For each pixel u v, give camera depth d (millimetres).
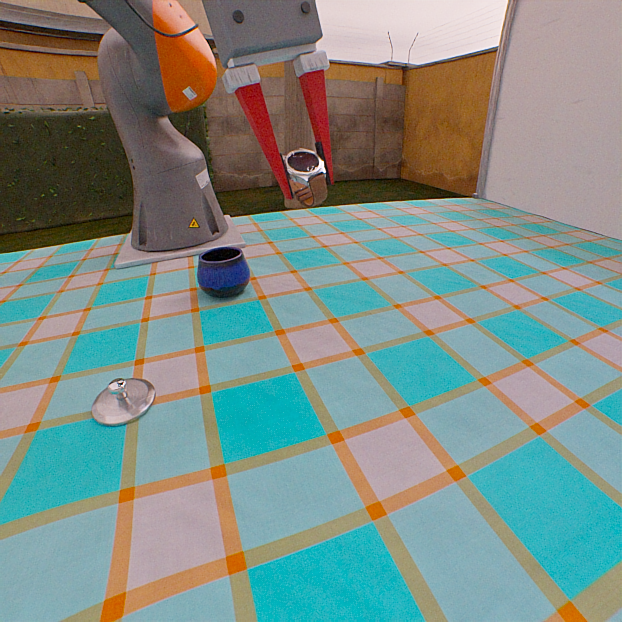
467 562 188
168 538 203
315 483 245
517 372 349
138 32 474
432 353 386
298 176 219
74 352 388
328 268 610
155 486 237
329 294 520
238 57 180
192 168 663
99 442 271
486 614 164
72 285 571
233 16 162
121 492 230
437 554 193
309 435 287
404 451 269
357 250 692
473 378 345
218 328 439
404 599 172
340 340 413
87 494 227
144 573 183
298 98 3602
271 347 402
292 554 197
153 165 622
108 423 285
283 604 171
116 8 444
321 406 317
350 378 352
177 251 675
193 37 529
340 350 395
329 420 302
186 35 516
